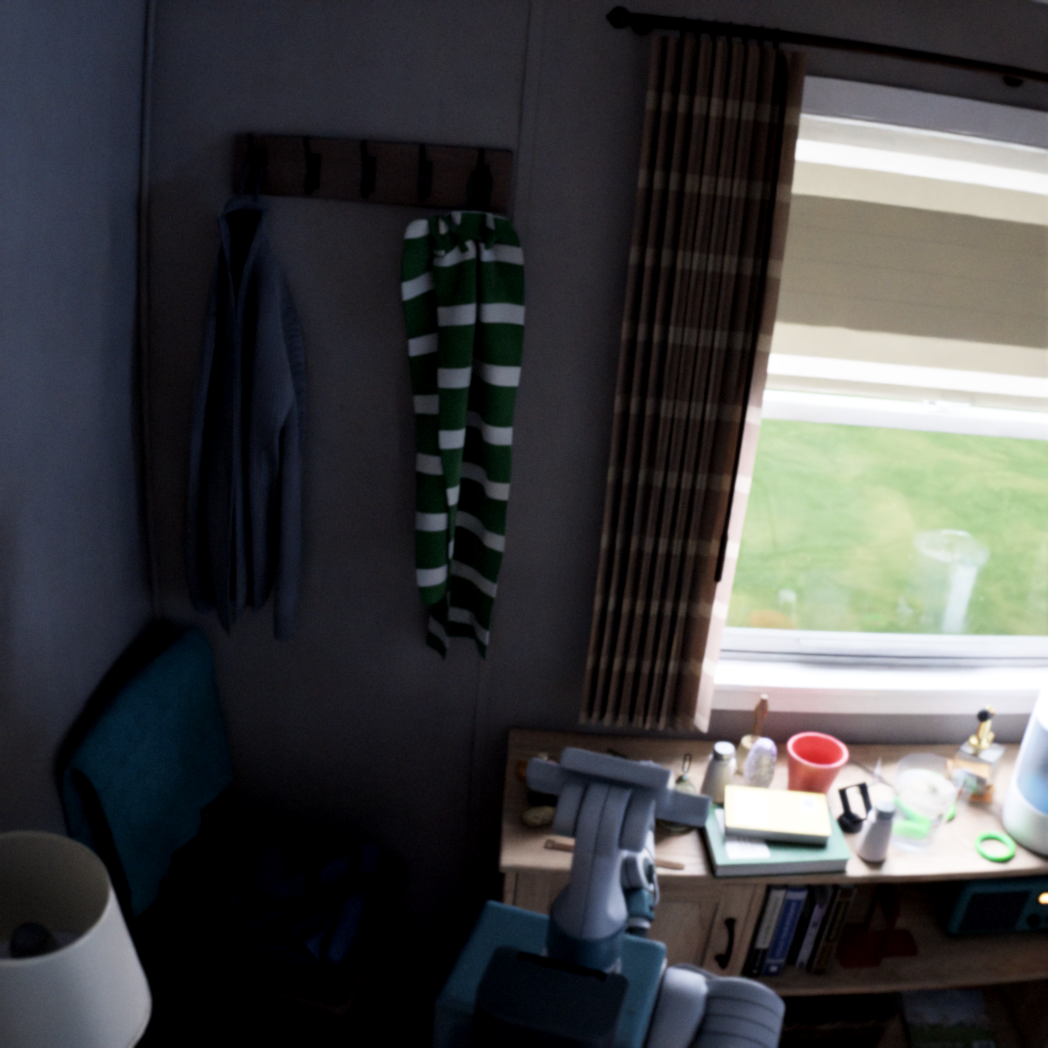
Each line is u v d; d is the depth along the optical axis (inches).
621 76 63.49
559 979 30.20
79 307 57.80
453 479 65.70
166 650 68.67
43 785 54.46
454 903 81.46
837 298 67.85
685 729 76.03
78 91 54.16
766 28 59.57
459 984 34.60
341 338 68.36
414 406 66.52
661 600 69.50
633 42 62.91
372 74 63.73
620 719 71.46
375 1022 76.00
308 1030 74.14
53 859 42.13
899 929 70.85
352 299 67.64
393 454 70.46
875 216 66.47
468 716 76.03
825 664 76.60
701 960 64.06
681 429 65.48
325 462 70.73
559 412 69.42
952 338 68.40
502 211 65.23
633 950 36.97
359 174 64.74
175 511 72.03
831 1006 76.06
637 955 36.71
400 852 79.98
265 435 64.20
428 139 64.78
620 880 52.70
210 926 64.16
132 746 60.64
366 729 76.60
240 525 66.12
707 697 71.05
